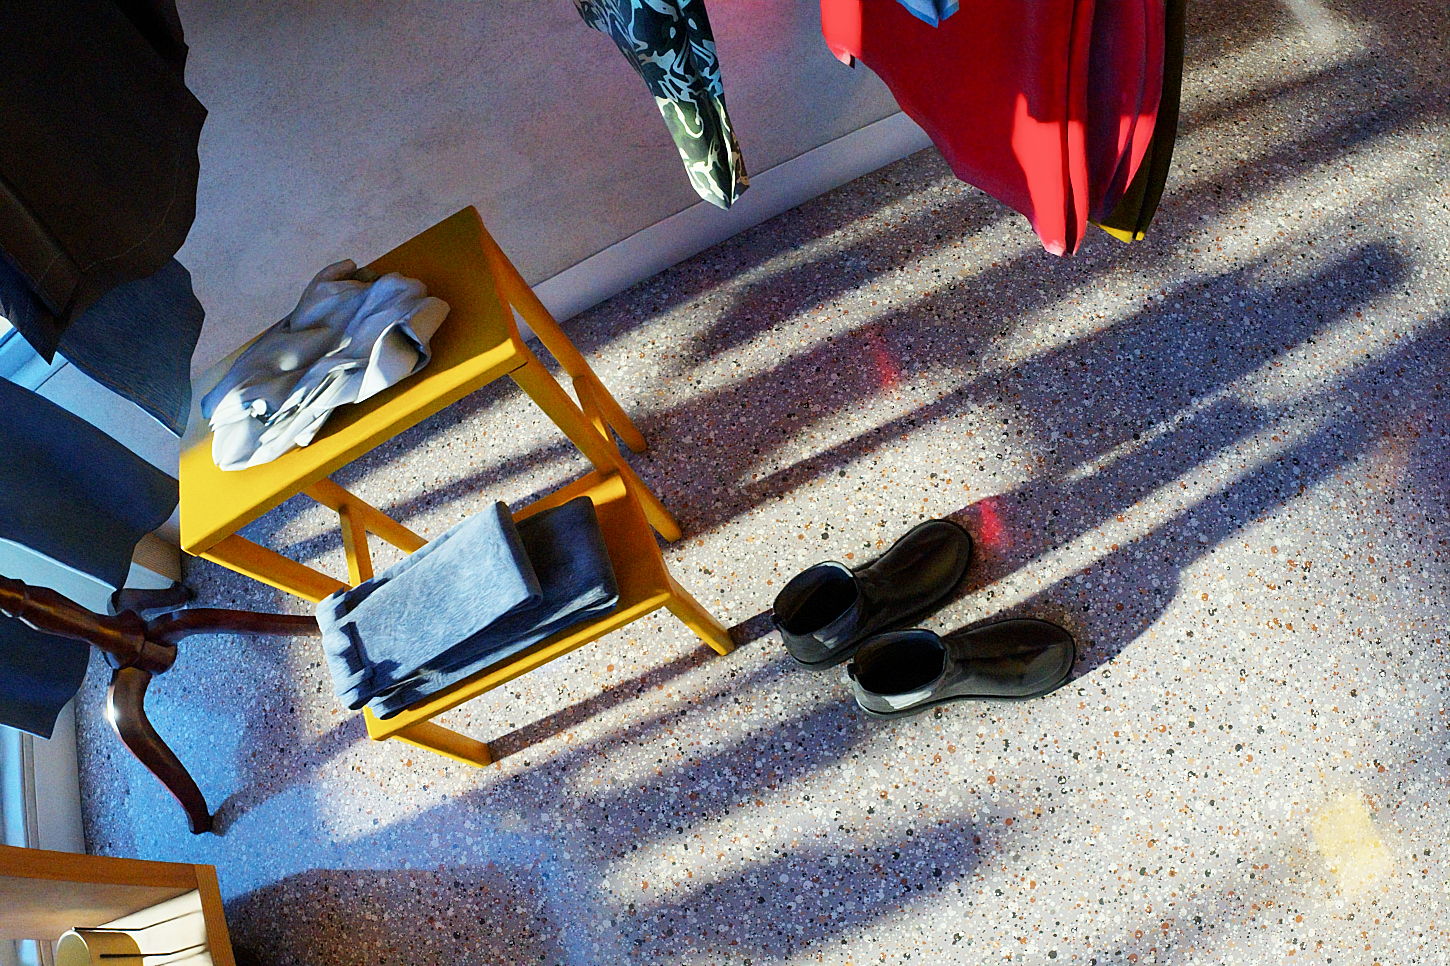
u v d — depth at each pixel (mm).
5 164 316
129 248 404
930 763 870
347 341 631
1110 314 1055
